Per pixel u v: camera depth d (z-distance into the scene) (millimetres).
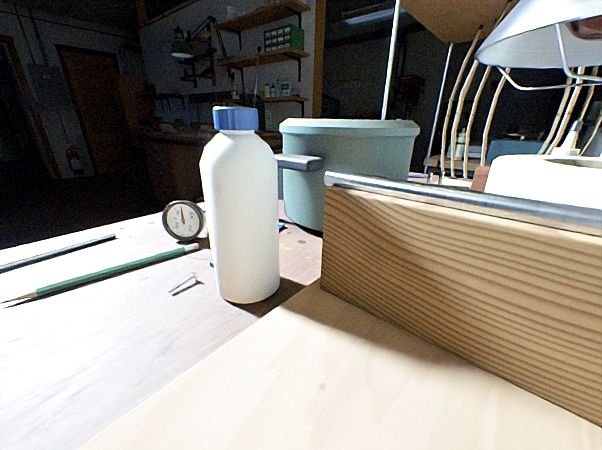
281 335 159
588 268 100
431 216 132
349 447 105
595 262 99
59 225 2664
